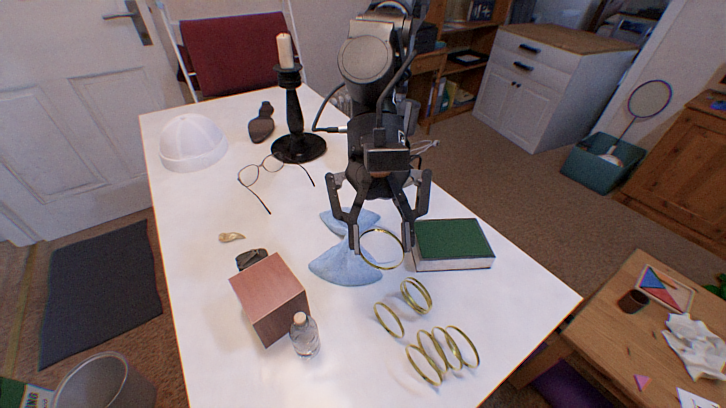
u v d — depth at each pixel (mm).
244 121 964
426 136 2491
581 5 3544
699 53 1624
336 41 2017
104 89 1321
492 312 486
